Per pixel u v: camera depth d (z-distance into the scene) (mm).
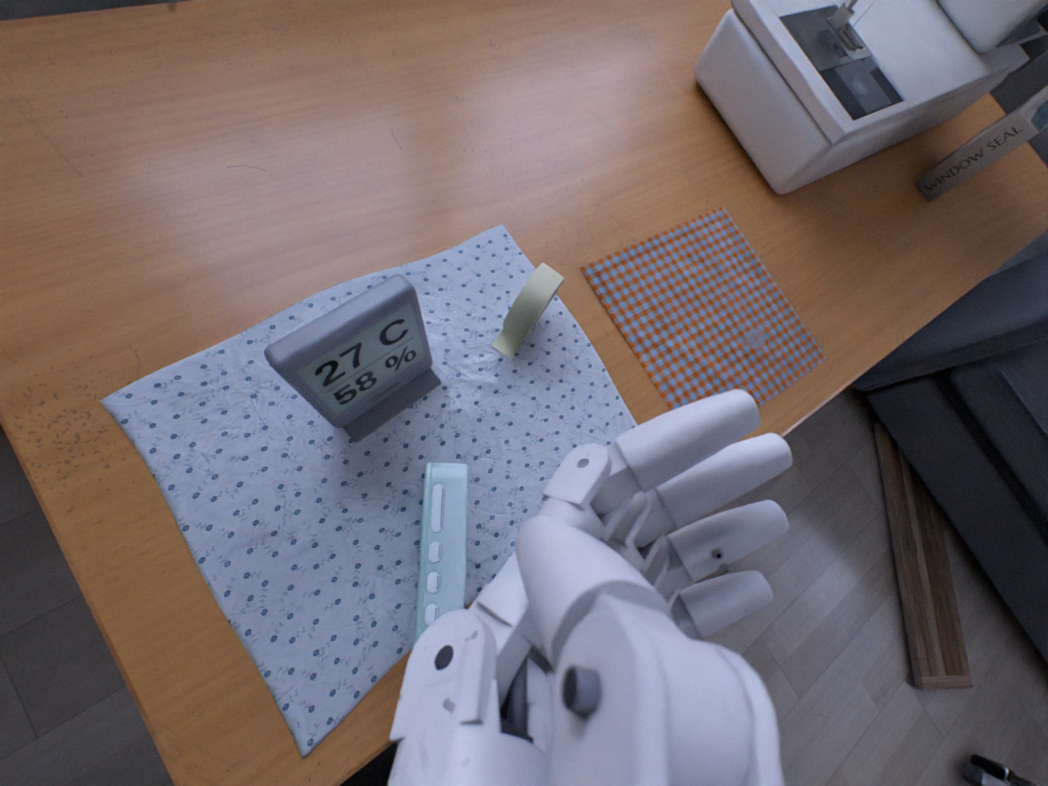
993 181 567
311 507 258
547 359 325
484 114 369
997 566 1223
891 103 393
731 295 390
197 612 231
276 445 261
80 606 772
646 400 340
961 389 1089
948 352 1074
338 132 328
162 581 231
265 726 227
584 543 51
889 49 412
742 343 380
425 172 339
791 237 434
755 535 104
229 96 311
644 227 385
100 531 229
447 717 59
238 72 318
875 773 1096
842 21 374
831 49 385
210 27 321
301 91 328
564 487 87
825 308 421
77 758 722
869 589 1234
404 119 346
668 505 97
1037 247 1509
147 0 422
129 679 217
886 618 1224
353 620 249
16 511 781
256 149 307
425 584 205
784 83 380
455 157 350
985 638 1301
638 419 334
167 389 254
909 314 453
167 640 225
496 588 76
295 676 235
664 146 418
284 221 299
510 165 363
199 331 267
